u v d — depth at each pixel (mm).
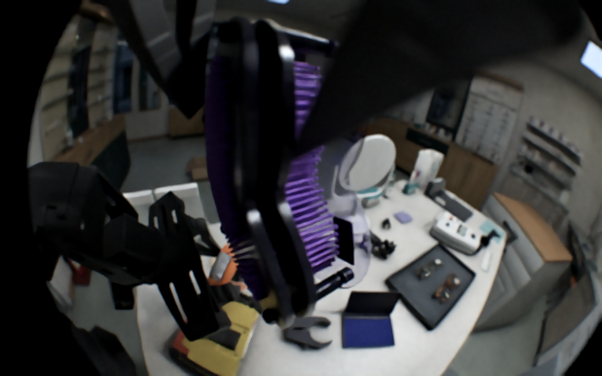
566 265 441
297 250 63
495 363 483
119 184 1235
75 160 420
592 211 651
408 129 2967
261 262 57
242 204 59
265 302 79
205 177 1875
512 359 431
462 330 308
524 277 578
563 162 1146
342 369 241
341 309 374
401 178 3023
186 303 104
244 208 59
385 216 741
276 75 50
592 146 640
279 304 56
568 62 568
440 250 587
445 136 2539
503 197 1091
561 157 1147
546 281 519
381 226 680
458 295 411
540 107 1377
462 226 654
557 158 1257
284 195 69
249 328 267
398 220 730
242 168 51
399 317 363
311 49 75
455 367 581
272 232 76
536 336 484
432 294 420
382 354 275
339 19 3003
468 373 504
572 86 760
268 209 73
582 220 827
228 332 240
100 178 55
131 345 283
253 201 61
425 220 758
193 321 96
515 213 880
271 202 69
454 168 2406
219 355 195
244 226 65
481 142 2192
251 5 2370
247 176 52
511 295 614
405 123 3056
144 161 1926
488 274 486
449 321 341
